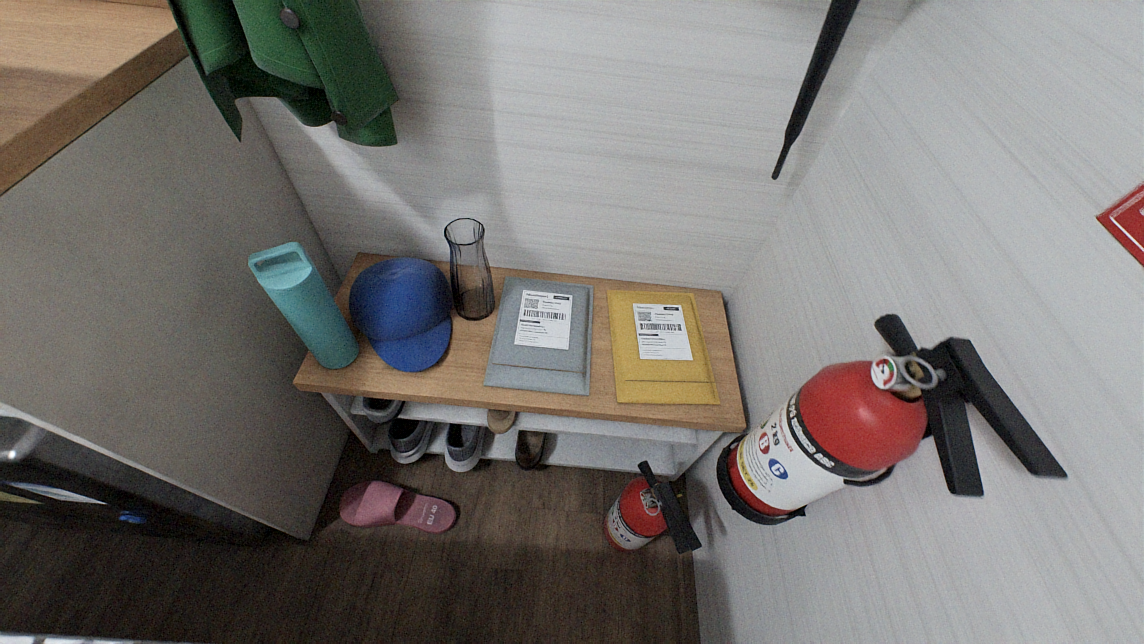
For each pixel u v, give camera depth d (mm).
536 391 784
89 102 458
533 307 858
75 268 462
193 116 585
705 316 921
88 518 788
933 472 434
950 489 332
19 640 334
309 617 920
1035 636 333
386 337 791
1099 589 299
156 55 525
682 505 1120
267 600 931
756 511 601
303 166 778
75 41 507
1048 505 333
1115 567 292
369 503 1002
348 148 742
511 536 1044
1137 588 280
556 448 1122
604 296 930
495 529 1050
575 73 620
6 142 395
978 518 385
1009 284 379
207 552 973
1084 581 307
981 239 409
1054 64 362
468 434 1085
